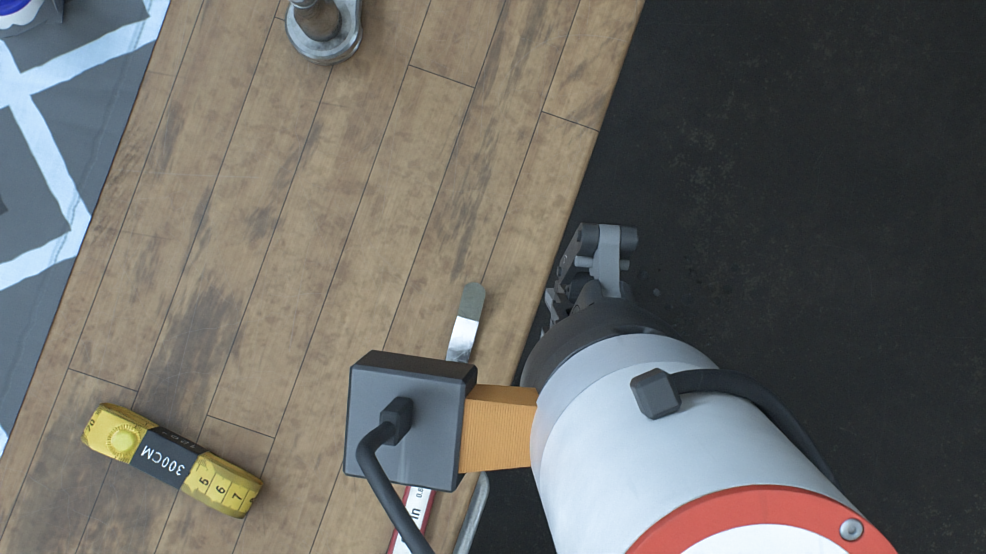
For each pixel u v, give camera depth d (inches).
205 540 23.45
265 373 23.61
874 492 57.08
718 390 12.52
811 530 9.95
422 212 23.77
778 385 57.34
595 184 57.84
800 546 9.97
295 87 23.90
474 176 23.80
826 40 58.17
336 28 22.93
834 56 58.13
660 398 11.73
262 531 23.46
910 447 57.18
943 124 57.95
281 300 23.69
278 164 23.82
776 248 57.67
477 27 23.95
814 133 57.94
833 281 57.58
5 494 23.50
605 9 23.97
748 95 58.04
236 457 23.53
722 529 9.86
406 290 23.69
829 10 58.24
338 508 23.48
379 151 23.83
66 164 23.78
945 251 57.65
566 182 23.80
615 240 18.11
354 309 23.67
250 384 23.60
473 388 15.08
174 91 23.90
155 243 23.74
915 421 57.25
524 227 23.75
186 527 23.47
